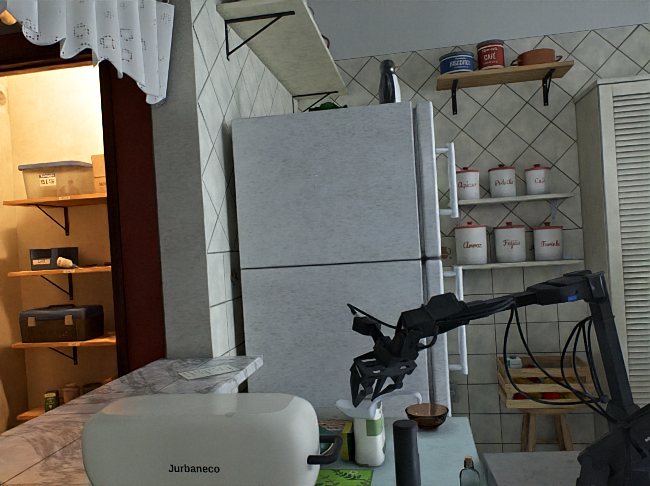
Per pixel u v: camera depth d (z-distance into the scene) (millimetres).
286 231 1760
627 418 582
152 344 2114
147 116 2103
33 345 2967
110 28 1284
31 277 3366
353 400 1075
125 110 2119
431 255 1685
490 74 2684
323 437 718
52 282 3151
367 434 1300
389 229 1704
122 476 670
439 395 1685
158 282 2106
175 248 1630
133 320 2126
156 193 1638
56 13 1099
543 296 987
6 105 3354
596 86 2465
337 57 3021
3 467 857
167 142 1630
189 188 1620
